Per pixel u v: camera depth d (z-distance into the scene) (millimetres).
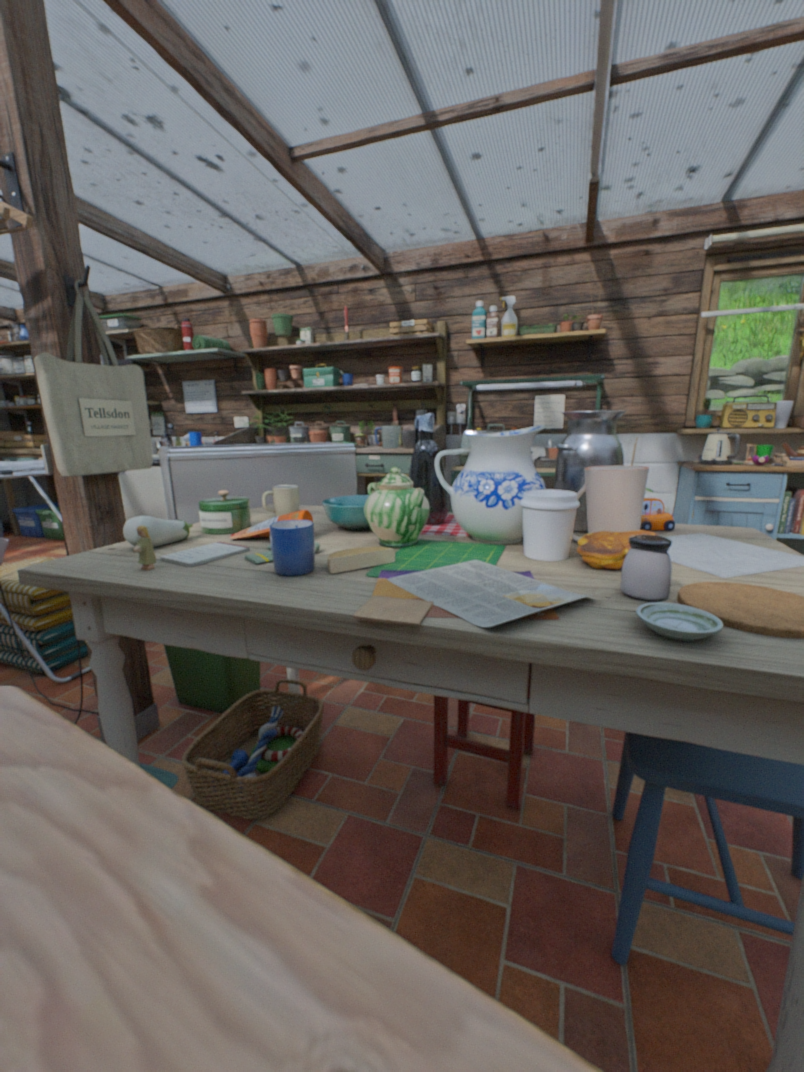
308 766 1426
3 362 4593
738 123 2005
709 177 2389
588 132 2069
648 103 1898
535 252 2963
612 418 1120
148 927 235
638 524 1001
